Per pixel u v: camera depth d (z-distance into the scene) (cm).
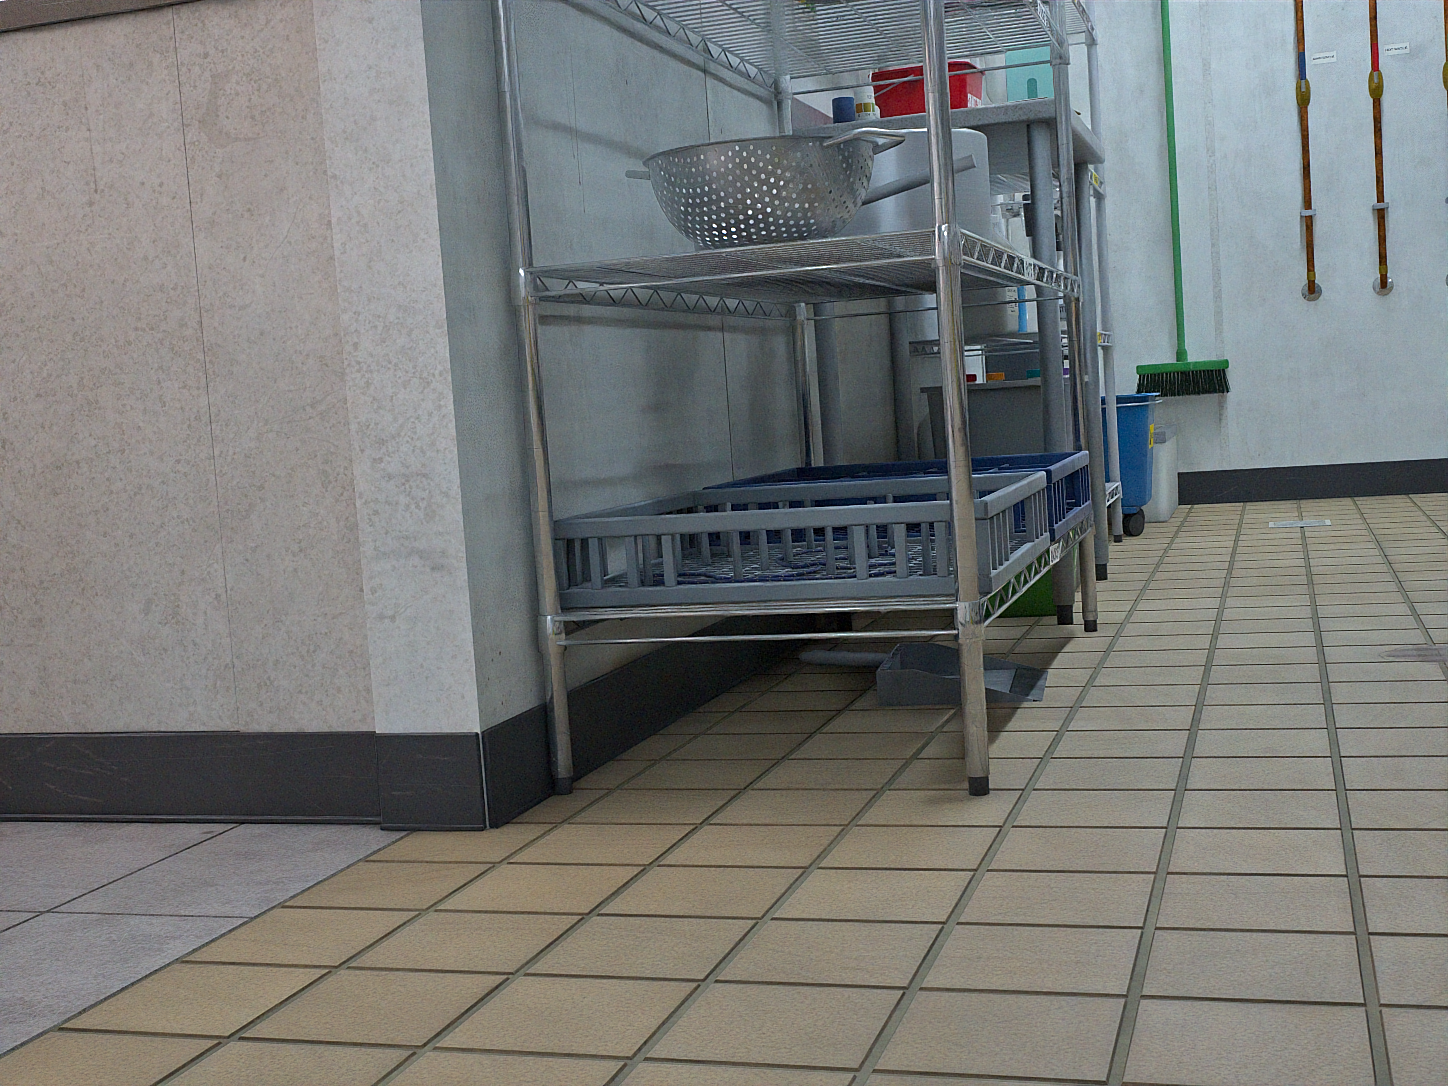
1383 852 149.9
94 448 194.9
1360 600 304.6
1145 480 451.8
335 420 185.4
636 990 128.1
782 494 241.5
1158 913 137.7
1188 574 360.7
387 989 132.3
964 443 177.7
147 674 195.6
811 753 208.1
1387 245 518.8
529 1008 125.9
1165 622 294.8
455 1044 119.7
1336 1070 104.8
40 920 158.6
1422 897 136.8
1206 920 134.9
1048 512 238.1
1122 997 120.2
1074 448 288.2
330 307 184.3
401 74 176.5
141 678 195.9
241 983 136.3
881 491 237.2
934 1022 117.4
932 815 174.0
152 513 193.4
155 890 166.3
